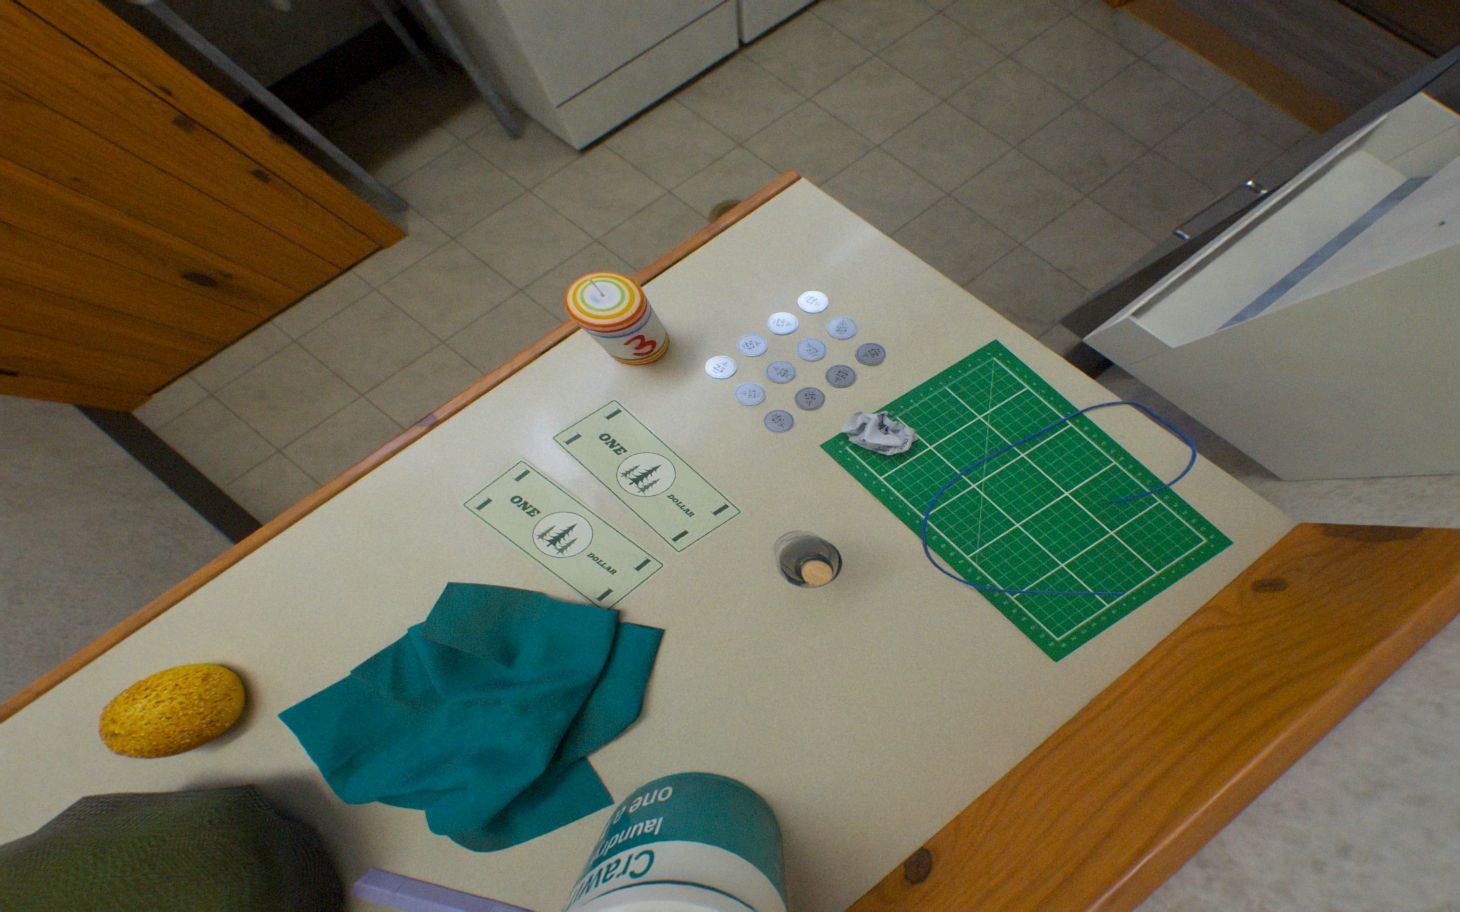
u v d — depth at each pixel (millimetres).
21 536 778
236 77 860
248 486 1163
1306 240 401
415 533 308
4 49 654
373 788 271
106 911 204
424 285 1234
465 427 317
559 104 1122
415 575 304
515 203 1266
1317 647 236
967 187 1284
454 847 284
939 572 308
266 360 1205
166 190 880
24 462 891
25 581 728
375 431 1183
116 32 698
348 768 275
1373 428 293
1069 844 231
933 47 1339
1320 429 318
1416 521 275
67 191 803
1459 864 158
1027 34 1347
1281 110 1323
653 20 1094
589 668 286
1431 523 268
